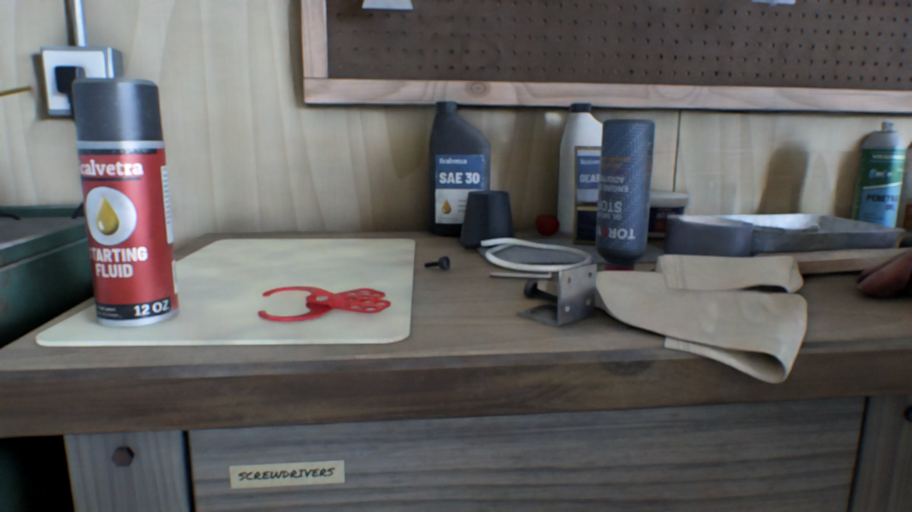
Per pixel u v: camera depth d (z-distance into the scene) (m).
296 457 0.477
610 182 0.644
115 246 0.477
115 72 0.903
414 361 0.436
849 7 1.023
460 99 0.973
